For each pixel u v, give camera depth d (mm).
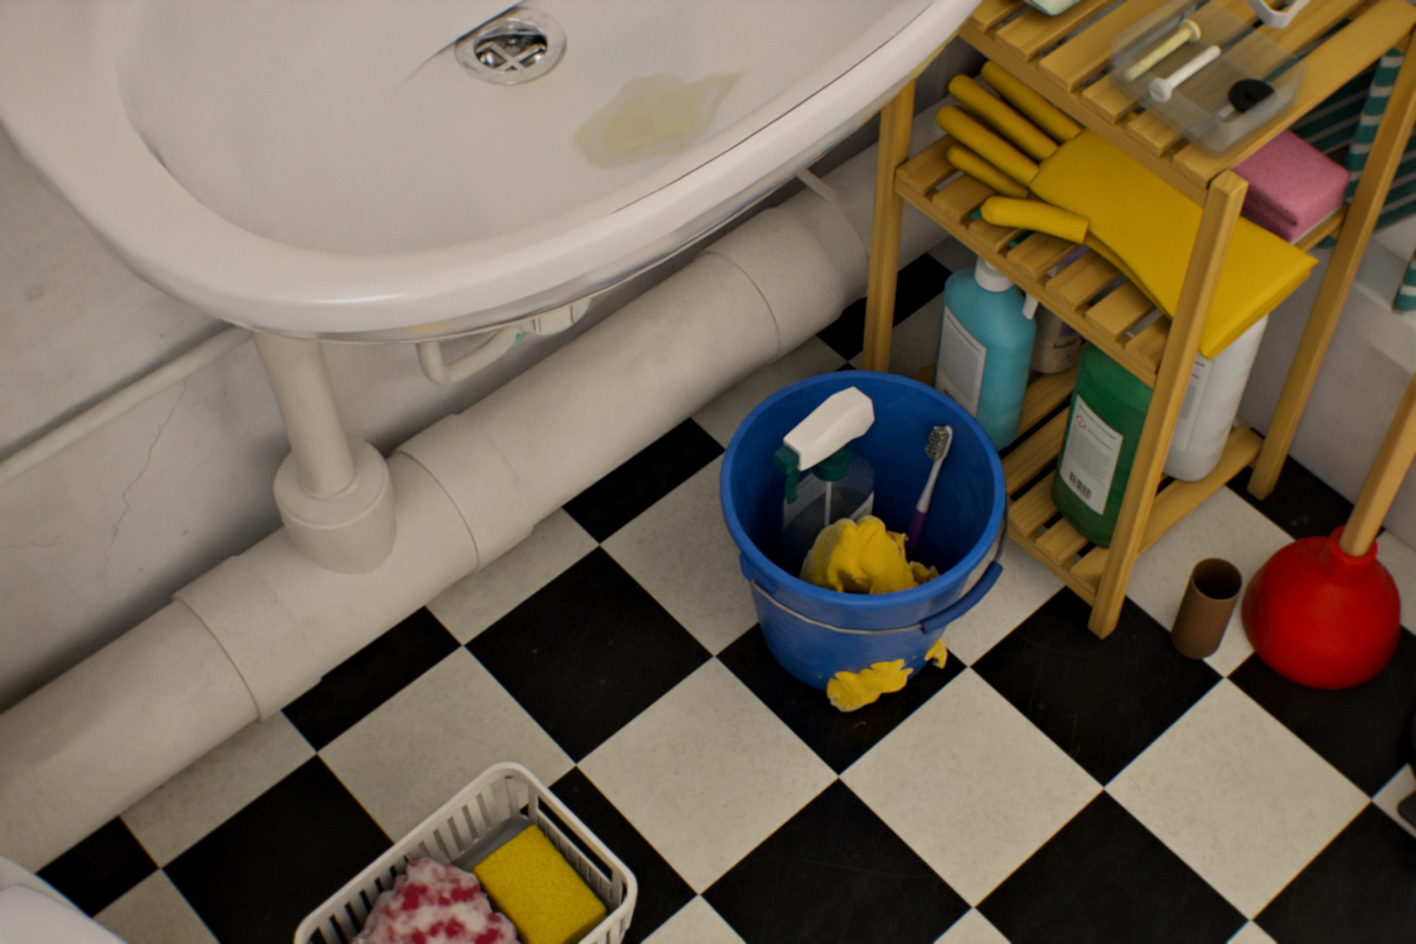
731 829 1618
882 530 1590
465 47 1112
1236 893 1580
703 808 1630
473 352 1562
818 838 1613
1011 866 1596
